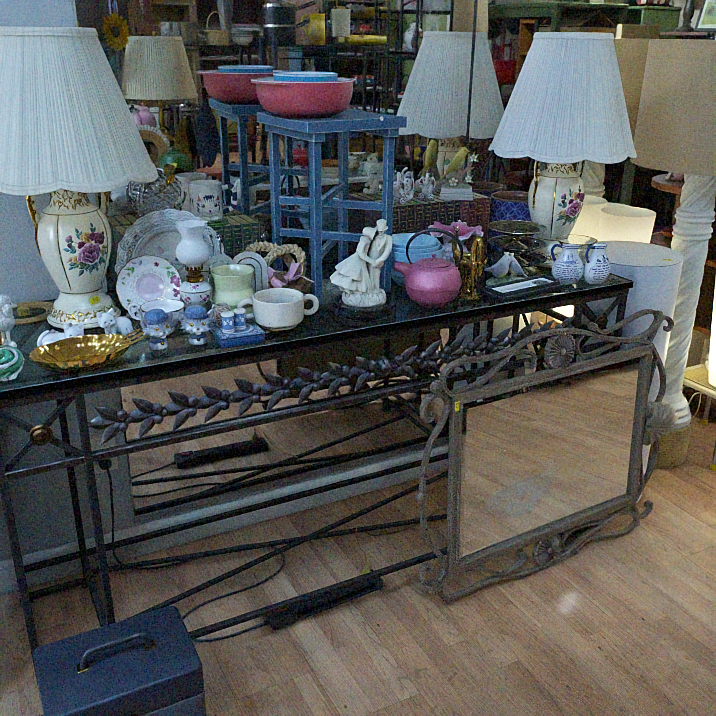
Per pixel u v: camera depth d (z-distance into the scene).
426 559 2.078
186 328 1.587
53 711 1.441
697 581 2.161
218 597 2.068
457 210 2.218
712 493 2.580
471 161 2.198
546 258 2.098
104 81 1.510
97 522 1.582
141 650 1.586
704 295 3.033
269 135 1.878
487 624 1.993
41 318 1.738
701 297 3.029
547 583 2.145
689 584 2.148
